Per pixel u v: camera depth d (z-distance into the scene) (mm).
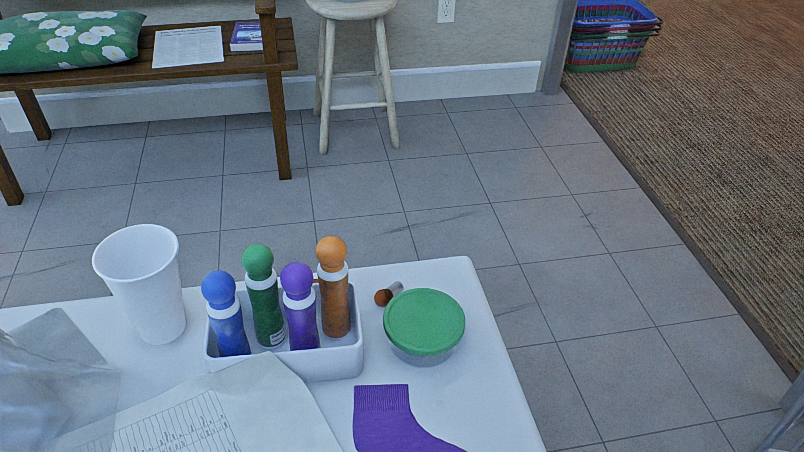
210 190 2130
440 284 806
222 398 666
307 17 2320
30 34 1765
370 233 1982
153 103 2414
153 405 657
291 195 2120
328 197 2117
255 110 2522
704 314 1754
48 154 2270
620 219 2069
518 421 656
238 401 664
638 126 2529
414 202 2109
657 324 1721
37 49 1744
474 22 2462
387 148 2354
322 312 705
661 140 2453
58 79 1782
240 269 1843
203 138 2375
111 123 2435
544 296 1793
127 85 2357
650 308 1767
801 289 1839
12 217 1994
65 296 1741
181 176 2186
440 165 2278
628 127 2521
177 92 2404
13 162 2226
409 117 2531
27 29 1784
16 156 2255
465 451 625
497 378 697
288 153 2114
